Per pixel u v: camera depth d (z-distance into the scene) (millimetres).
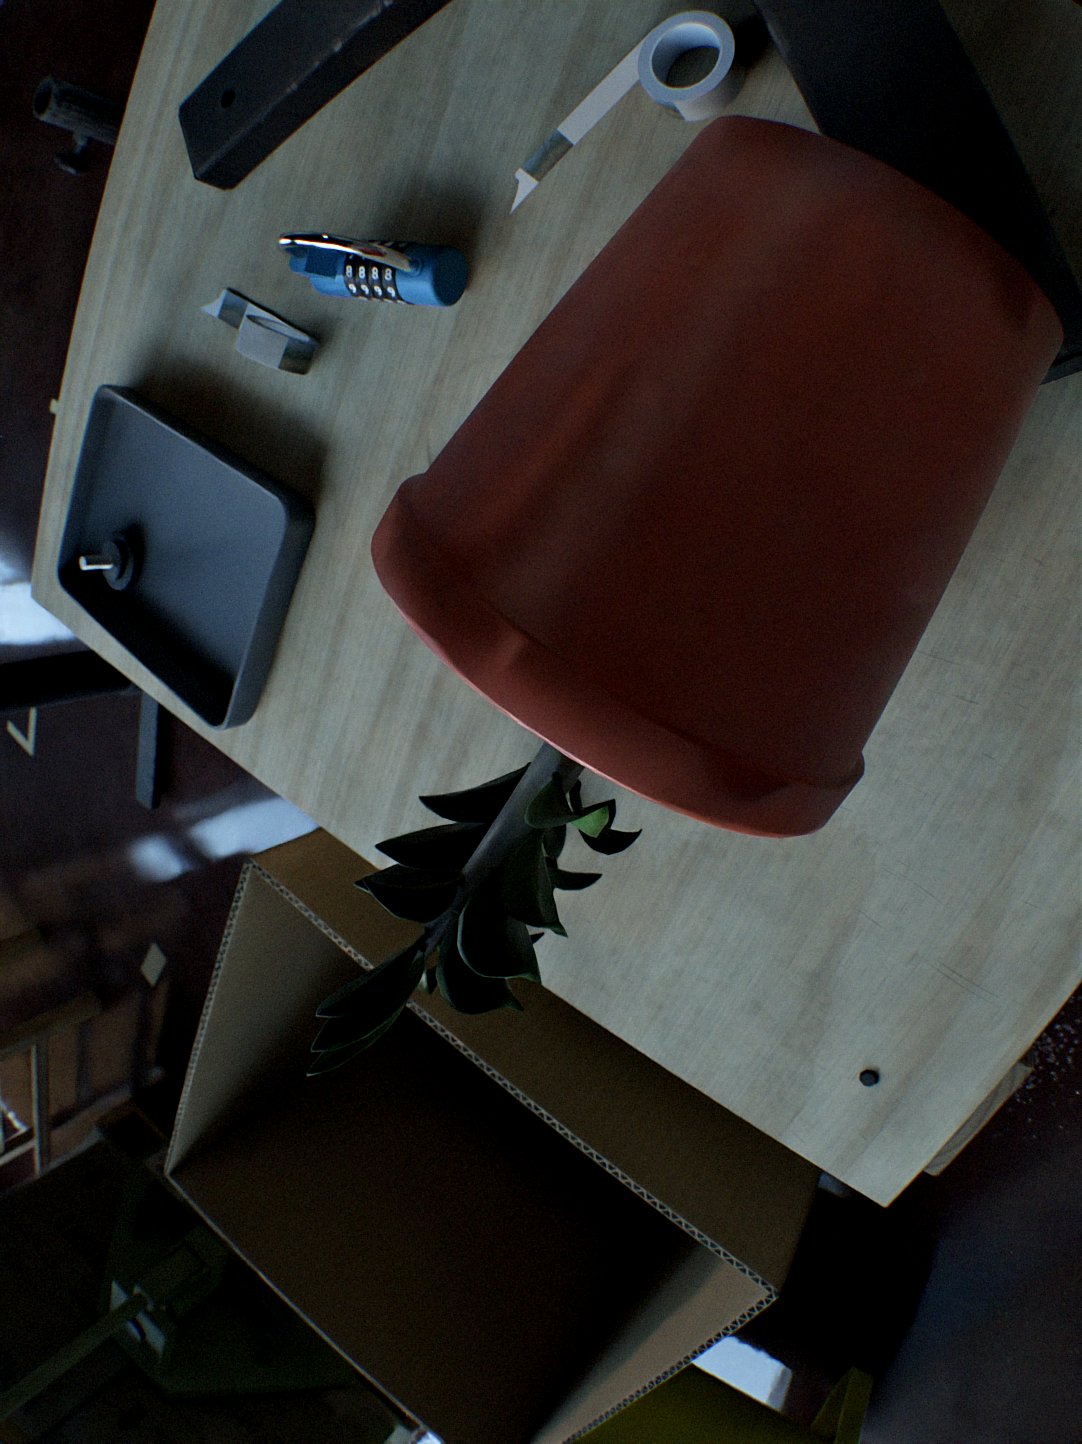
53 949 1857
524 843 246
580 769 241
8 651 1684
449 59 292
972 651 251
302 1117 699
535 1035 421
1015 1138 830
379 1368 531
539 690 161
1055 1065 795
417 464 341
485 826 279
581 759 164
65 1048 1959
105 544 443
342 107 322
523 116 283
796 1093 313
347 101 320
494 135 291
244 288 370
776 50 234
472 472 176
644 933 333
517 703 164
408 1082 785
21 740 1724
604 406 155
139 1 1140
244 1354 1358
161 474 419
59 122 778
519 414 169
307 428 367
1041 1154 817
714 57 244
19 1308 1314
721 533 151
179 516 417
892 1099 293
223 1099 602
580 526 158
